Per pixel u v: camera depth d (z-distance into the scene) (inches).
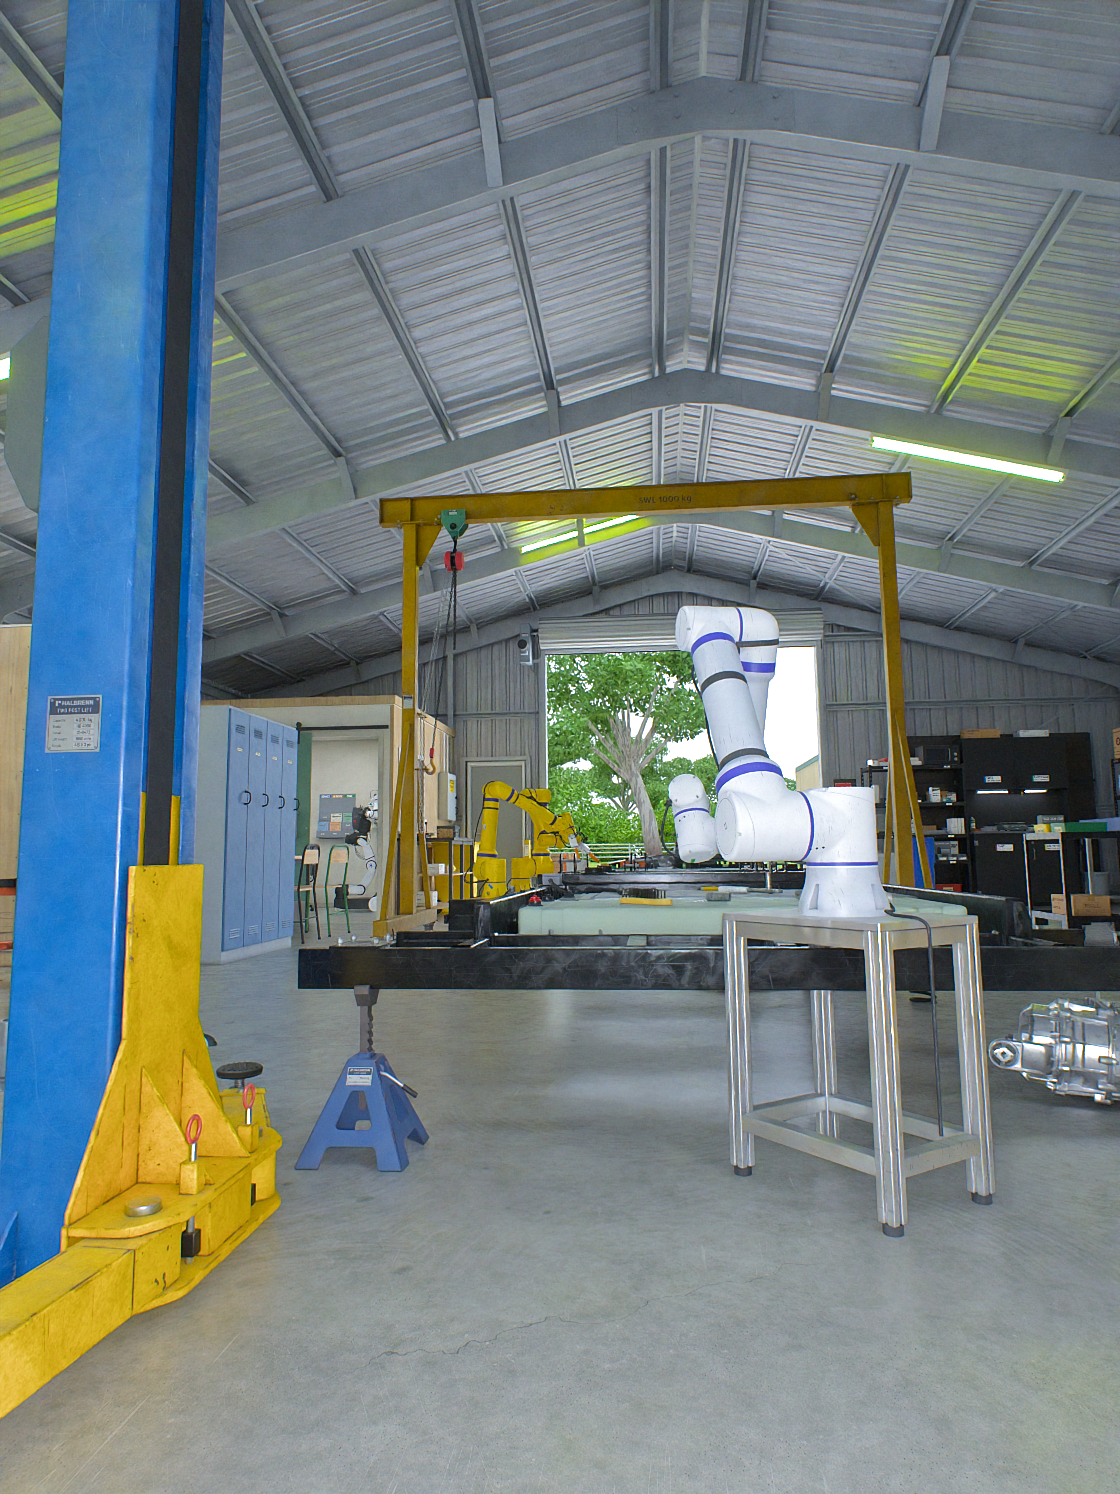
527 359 282.09
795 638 502.60
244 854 265.01
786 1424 47.23
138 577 68.99
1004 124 182.69
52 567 68.91
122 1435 46.96
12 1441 46.58
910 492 264.67
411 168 197.29
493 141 186.62
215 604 399.35
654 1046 139.44
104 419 69.94
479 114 183.56
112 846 65.83
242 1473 43.96
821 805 81.23
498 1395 50.05
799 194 220.79
